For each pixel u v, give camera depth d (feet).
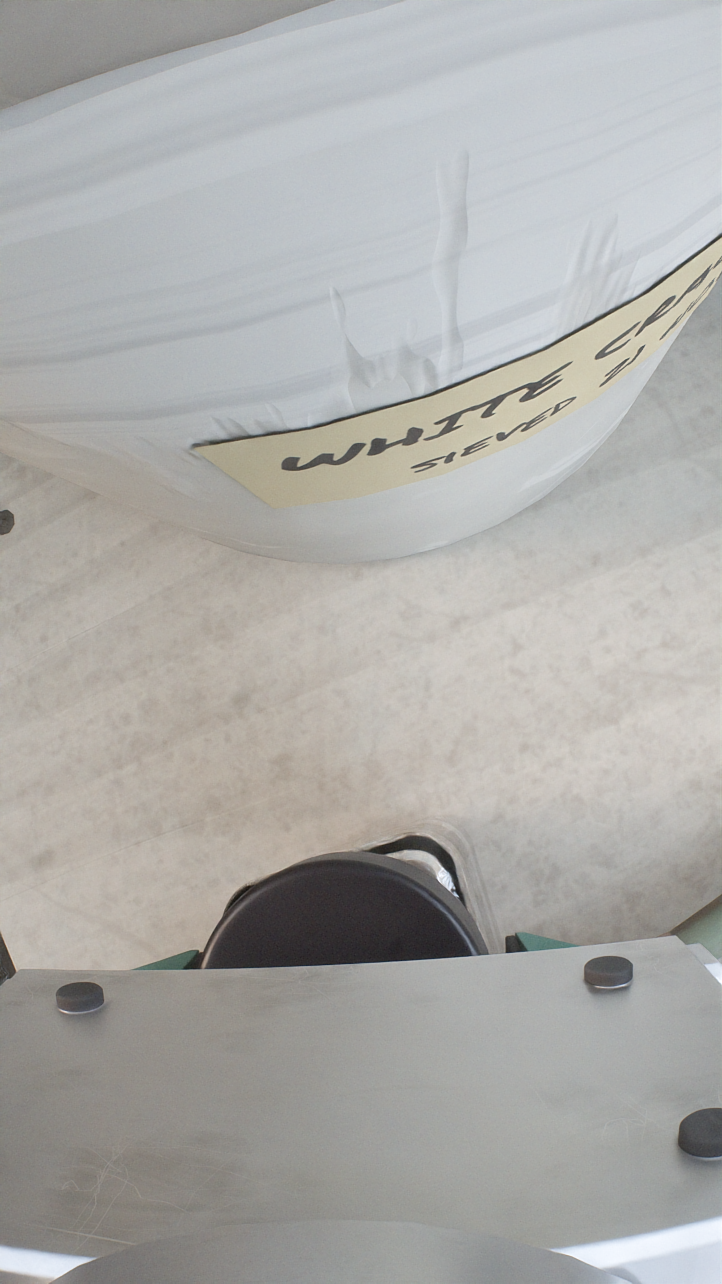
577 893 0.852
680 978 0.352
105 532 0.962
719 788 0.842
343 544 0.785
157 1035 0.337
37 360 0.306
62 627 0.958
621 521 0.884
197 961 0.578
